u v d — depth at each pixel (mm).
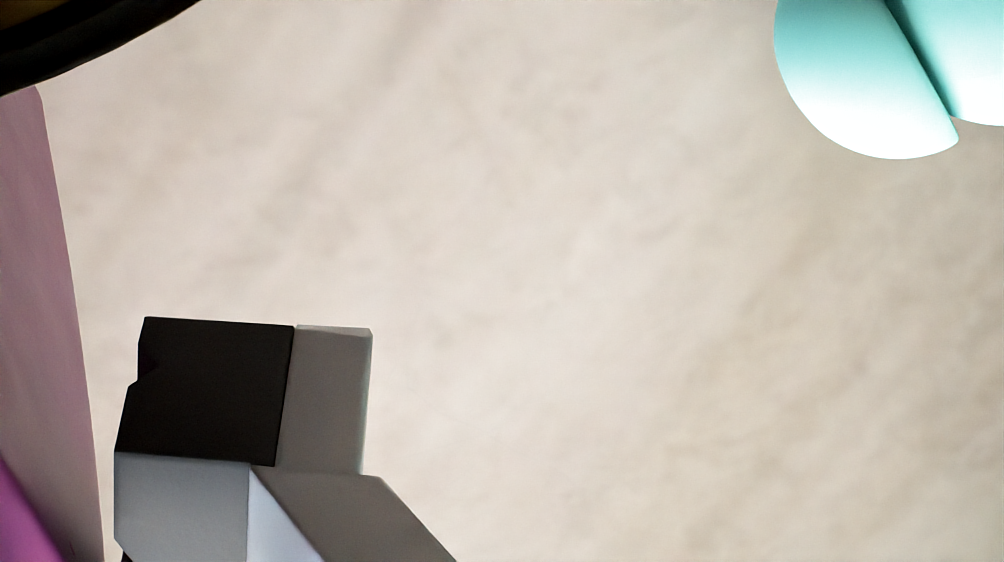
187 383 142
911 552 248
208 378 143
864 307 228
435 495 231
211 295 213
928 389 236
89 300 210
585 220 216
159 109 201
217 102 202
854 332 229
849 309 228
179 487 137
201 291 212
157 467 137
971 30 181
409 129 207
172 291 212
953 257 227
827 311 227
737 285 223
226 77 200
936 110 185
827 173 218
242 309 214
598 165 213
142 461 137
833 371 232
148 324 147
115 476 137
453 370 223
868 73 184
